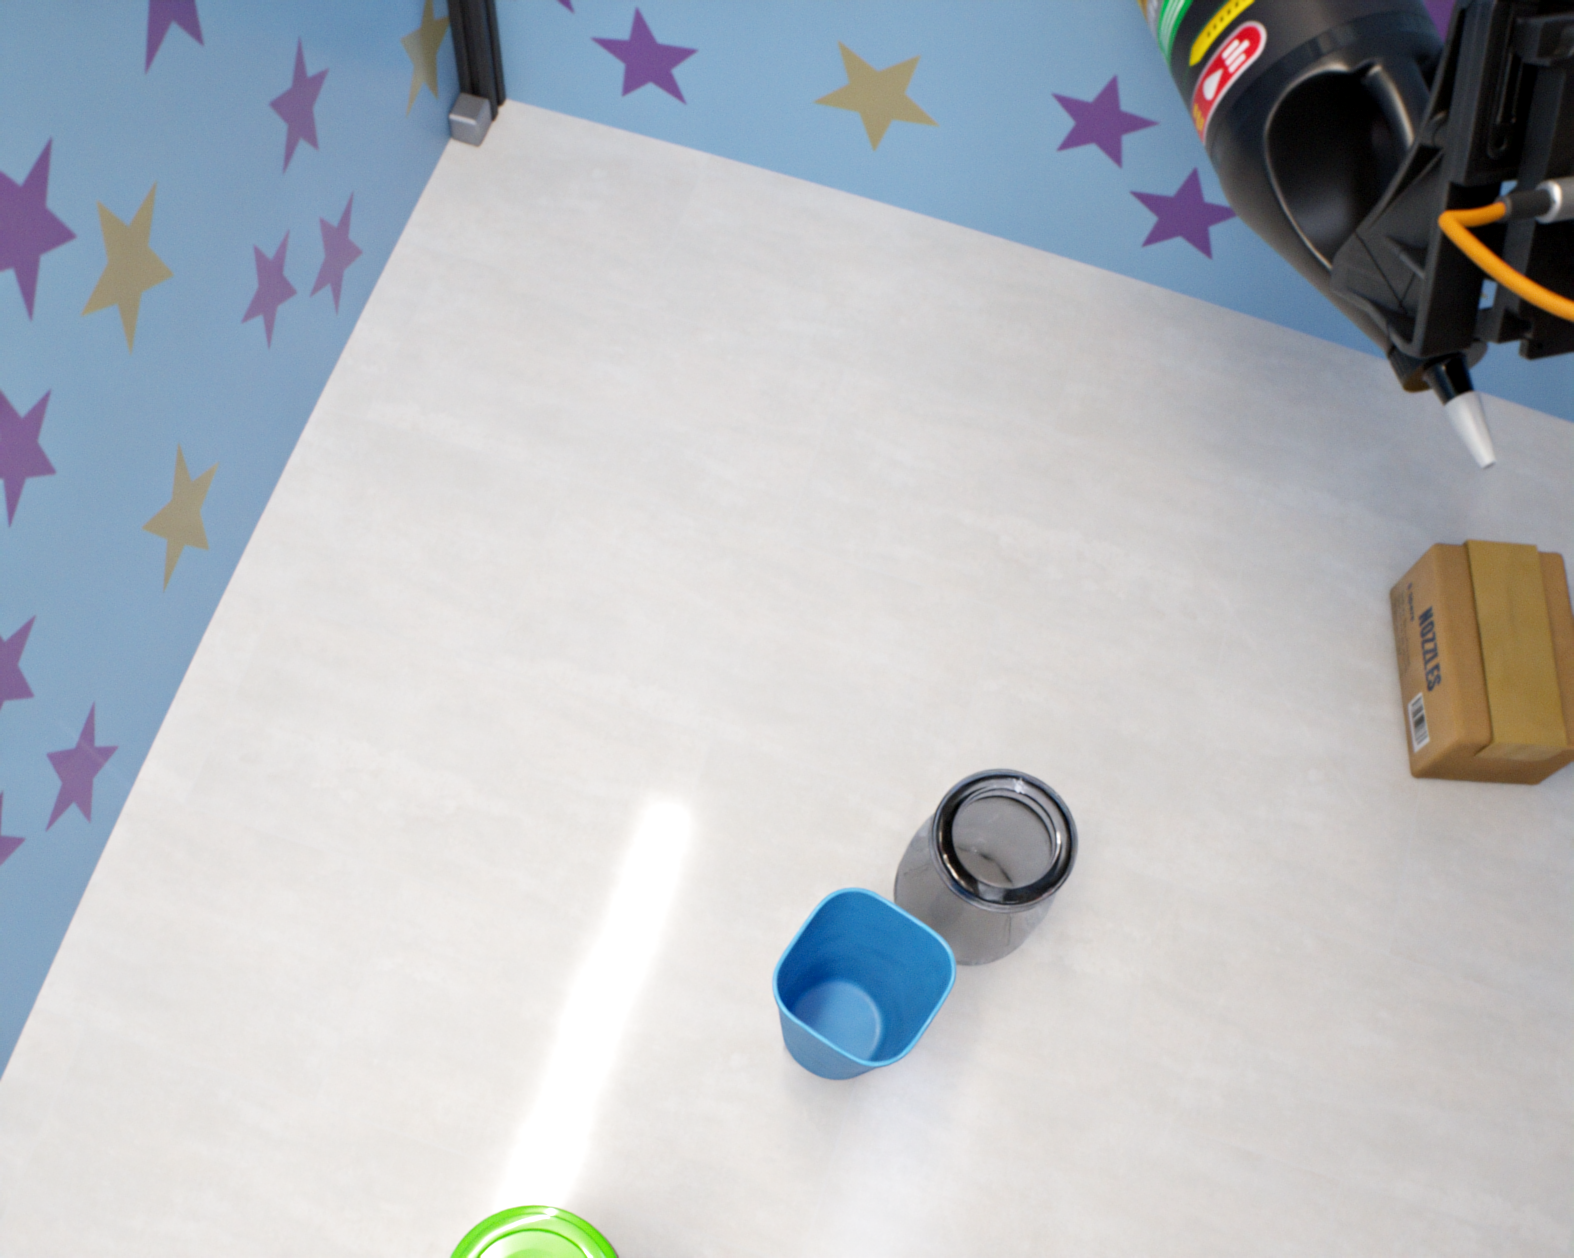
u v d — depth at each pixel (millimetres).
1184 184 716
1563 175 382
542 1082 661
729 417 753
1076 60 669
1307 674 728
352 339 758
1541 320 409
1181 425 763
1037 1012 678
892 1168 657
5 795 581
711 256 780
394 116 716
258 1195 643
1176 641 730
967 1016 676
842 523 739
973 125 724
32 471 525
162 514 630
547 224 781
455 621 717
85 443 553
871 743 709
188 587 678
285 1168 647
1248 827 705
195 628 699
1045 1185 657
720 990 675
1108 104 687
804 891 688
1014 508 746
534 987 672
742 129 774
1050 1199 656
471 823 691
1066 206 754
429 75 739
